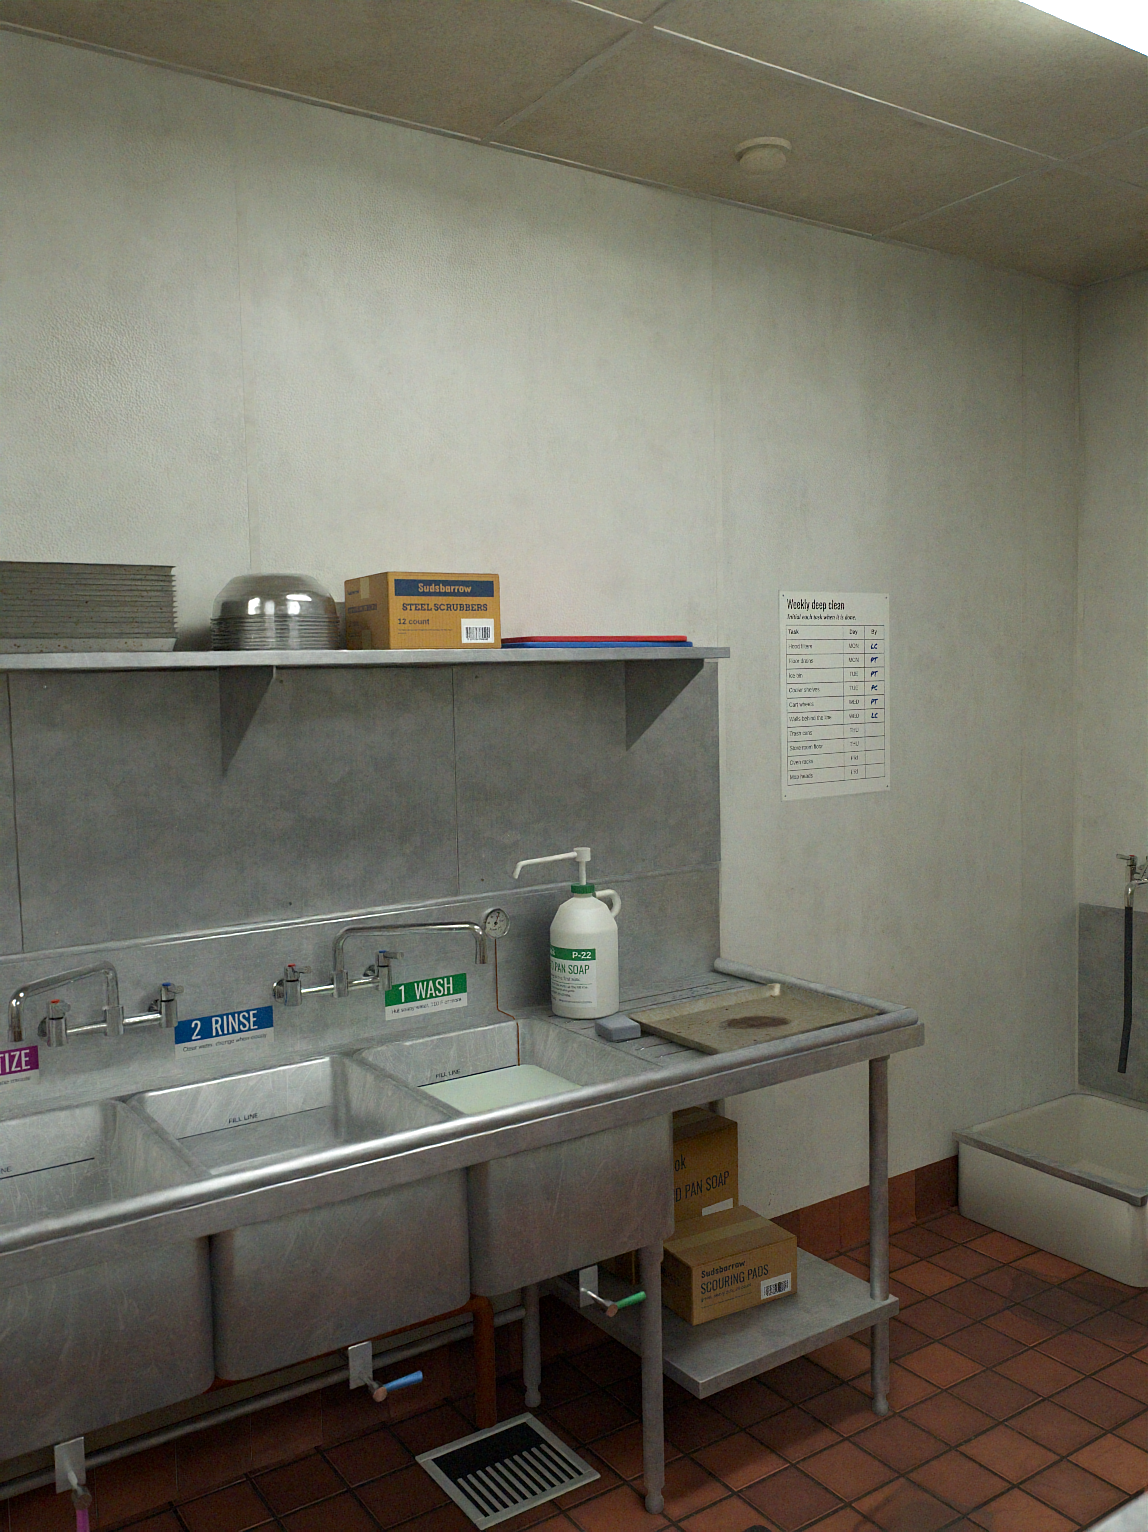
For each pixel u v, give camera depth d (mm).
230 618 2340
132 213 2427
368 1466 2669
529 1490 2573
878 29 2368
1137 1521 1097
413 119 2705
